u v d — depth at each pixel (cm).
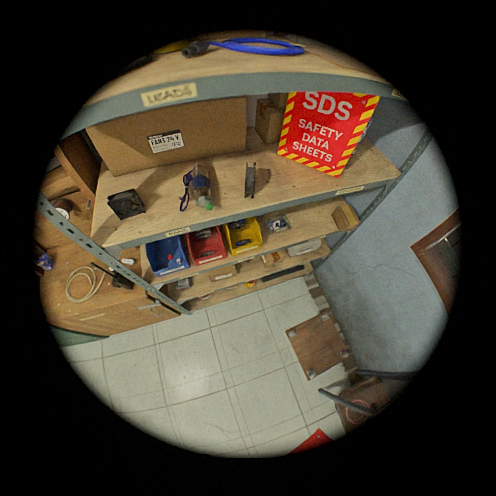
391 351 107.1
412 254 83.4
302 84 31.8
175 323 160.5
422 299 81.1
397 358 102.3
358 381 141.7
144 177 65.5
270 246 96.7
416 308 85.3
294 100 54.8
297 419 128.1
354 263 126.2
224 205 60.3
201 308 158.2
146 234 54.5
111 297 88.3
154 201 60.1
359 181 69.1
